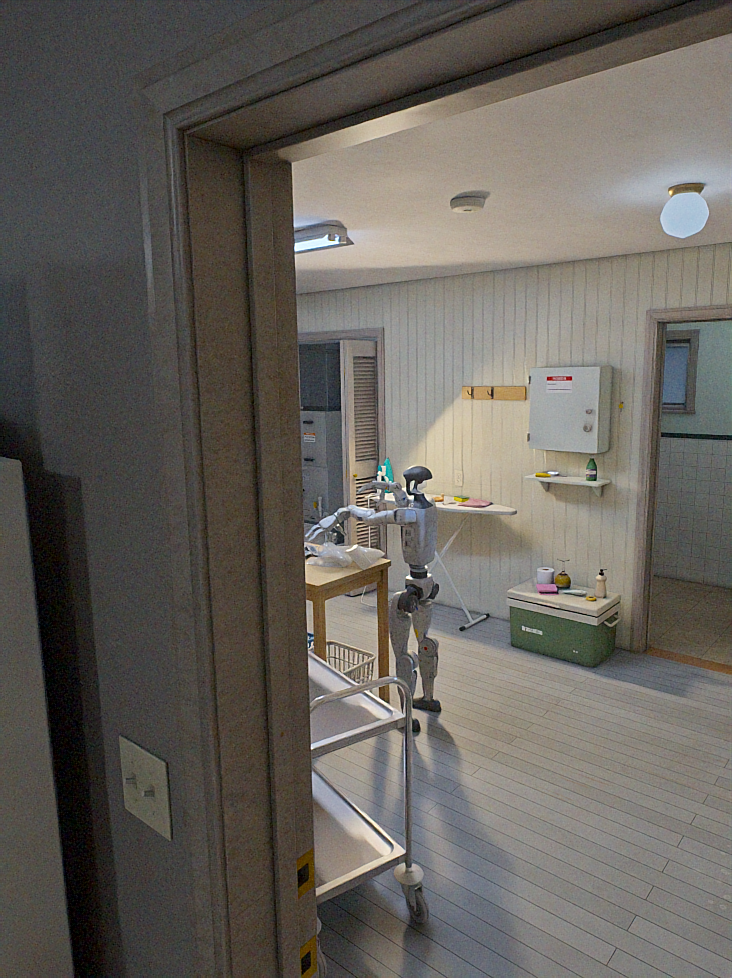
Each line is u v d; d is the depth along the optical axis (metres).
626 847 2.609
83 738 1.078
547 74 0.560
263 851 0.907
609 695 3.818
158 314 0.764
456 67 0.570
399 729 3.493
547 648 4.337
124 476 0.891
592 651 4.148
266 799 0.901
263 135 0.726
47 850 0.967
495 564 4.982
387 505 5.563
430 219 3.060
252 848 0.891
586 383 4.166
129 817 1.014
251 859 0.891
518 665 4.223
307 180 2.404
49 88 0.878
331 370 6.741
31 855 0.950
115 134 0.799
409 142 2.021
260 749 0.885
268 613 0.858
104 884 1.102
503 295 4.648
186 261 0.737
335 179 2.398
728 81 1.623
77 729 1.087
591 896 2.370
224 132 0.715
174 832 0.935
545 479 4.417
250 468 0.827
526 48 0.538
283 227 0.830
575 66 0.546
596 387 4.130
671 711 3.630
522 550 4.823
